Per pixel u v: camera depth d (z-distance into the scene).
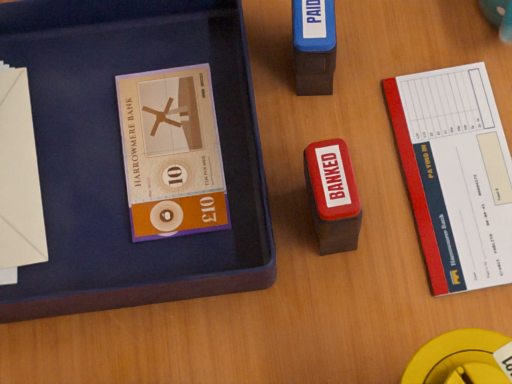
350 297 0.890
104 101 0.954
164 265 0.900
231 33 0.975
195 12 0.980
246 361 0.874
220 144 0.937
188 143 0.935
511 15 0.886
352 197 0.833
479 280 0.888
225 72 0.961
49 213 0.919
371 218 0.914
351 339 0.878
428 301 0.887
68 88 0.960
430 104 0.944
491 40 0.970
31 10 0.948
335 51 0.890
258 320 0.885
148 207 0.915
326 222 0.836
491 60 0.963
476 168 0.923
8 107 0.946
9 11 0.945
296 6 0.893
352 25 0.978
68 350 0.880
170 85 0.954
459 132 0.934
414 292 0.890
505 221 0.905
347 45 0.971
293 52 0.892
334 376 0.868
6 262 0.896
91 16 0.967
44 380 0.872
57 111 0.952
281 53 0.970
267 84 0.960
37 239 0.903
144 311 0.890
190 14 0.980
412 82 0.952
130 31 0.978
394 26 0.977
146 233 0.907
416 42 0.971
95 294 0.850
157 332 0.884
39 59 0.970
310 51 0.888
